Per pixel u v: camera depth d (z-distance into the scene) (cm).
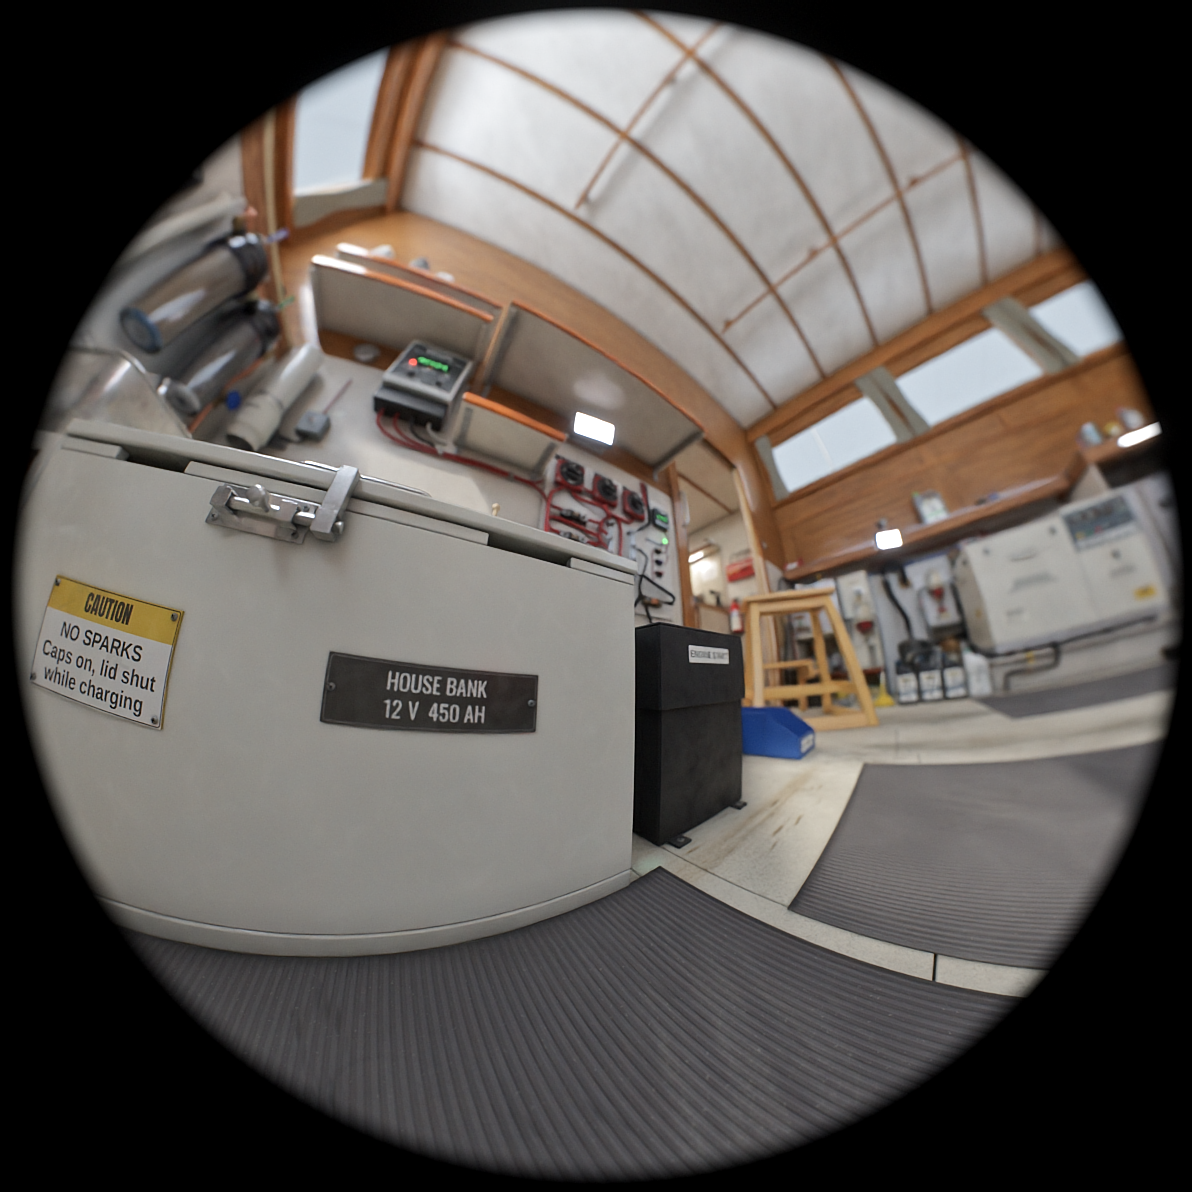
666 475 129.5
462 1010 5.8
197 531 8.2
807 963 7.6
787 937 10.2
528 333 65.1
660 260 125.1
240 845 6.0
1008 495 66.4
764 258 108.9
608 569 27.8
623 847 20.4
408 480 59.2
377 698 13.9
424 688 15.8
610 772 22.0
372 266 41.1
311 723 11.2
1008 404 61.8
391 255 48.9
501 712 18.3
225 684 8.4
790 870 18.0
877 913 9.0
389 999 5.1
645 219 98.3
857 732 64.4
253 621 10.2
